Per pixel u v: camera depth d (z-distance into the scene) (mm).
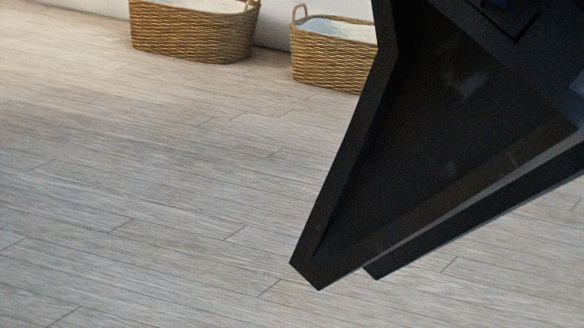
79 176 3091
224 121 3578
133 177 3117
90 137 3357
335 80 3944
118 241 2758
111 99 3672
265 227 2901
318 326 2471
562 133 304
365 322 2505
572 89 301
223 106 3704
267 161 3307
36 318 2399
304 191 3132
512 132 327
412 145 337
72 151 3247
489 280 2741
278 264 2721
